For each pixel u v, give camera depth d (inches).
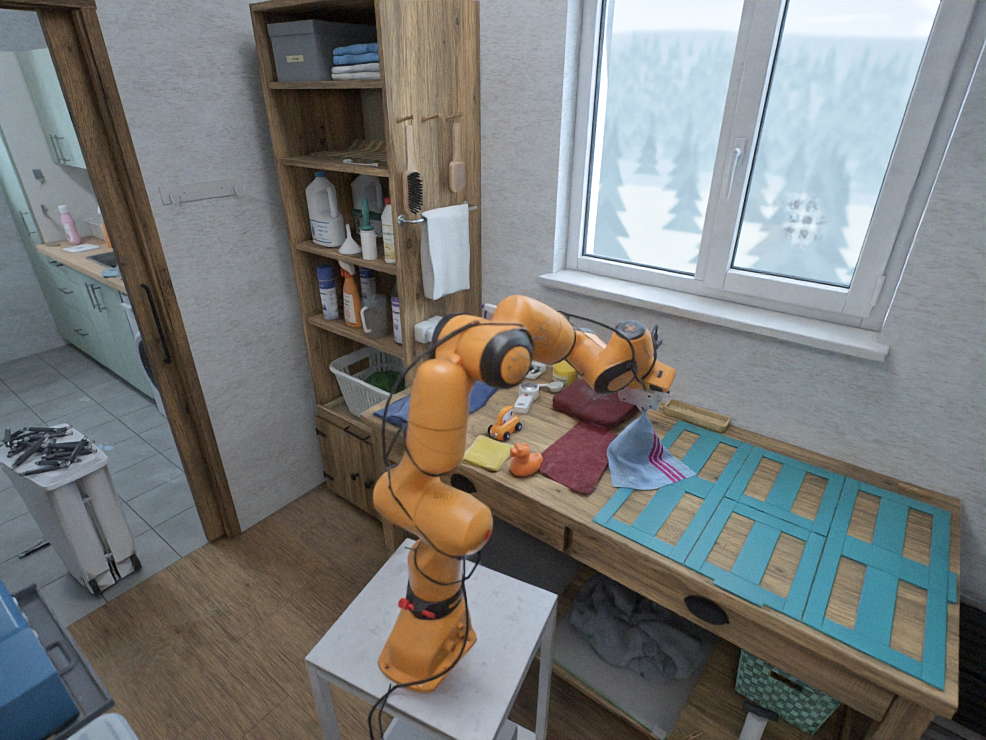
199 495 93.26
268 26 71.57
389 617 48.24
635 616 68.97
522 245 79.26
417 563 41.88
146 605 86.17
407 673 43.01
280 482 104.34
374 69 64.27
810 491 57.59
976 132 46.12
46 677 34.84
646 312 70.98
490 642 46.03
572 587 79.45
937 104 48.75
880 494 56.87
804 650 44.58
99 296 132.45
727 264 64.99
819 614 43.87
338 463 100.56
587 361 49.43
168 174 74.07
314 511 105.37
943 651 40.96
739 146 59.27
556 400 71.39
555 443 65.36
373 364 103.02
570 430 67.82
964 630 58.96
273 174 85.82
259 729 69.39
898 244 54.83
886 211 53.77
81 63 64.78
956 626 43.07
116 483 113.02
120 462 119.42
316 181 80.52
